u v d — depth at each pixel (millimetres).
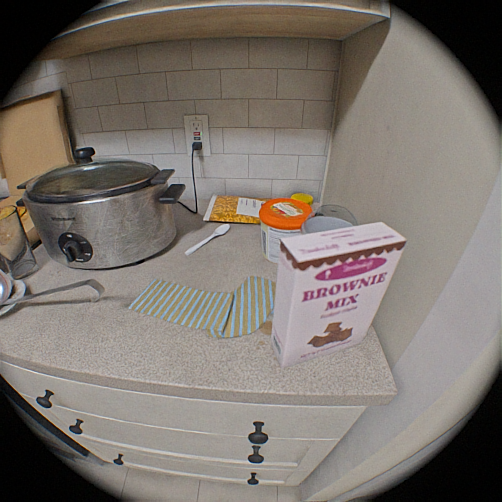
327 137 694
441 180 256
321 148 713
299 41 566
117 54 599
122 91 654
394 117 356
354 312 308
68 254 441
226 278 495
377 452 349
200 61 606
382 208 402
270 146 720
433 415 262
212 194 818
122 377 322
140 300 442
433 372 251
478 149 198
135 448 591
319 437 427
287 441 447
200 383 319
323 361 345
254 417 382
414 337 296
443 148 250
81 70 621
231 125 695
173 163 767
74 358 341
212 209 721
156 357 350
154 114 688
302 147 715
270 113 670
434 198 269
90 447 675
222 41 577
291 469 590
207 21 415
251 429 416
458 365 213
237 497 800
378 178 417
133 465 756
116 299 446
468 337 206
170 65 614
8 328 375
